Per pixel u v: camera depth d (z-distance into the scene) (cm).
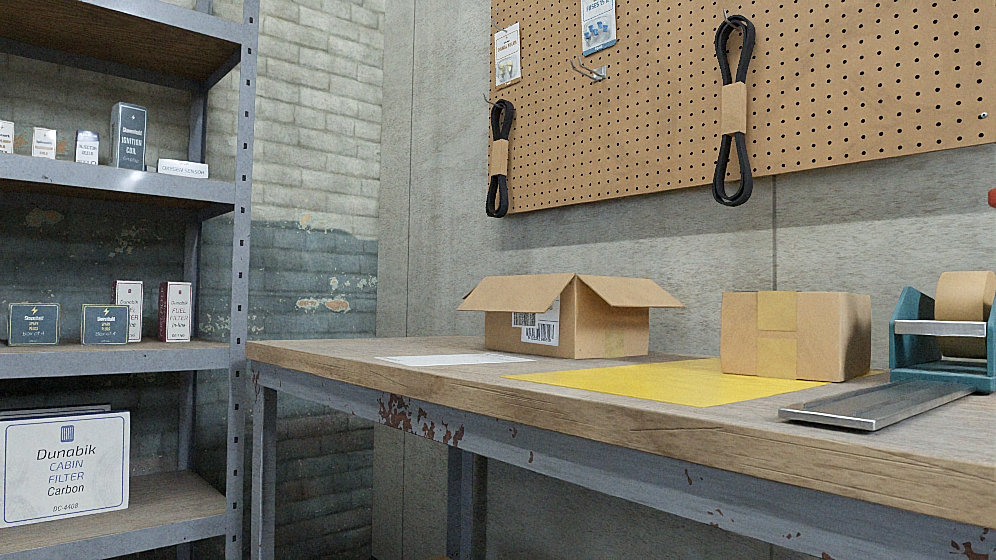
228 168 183.5
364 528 211.4
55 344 131.1
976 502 34.7
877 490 38.7
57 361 117.5
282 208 194.7
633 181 126.7
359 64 213.1
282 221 194.3
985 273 72.2
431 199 192.3
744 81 106.9
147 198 156.5
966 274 73.5
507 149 154.7
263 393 126.6
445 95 188.7
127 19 136.9
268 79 192.1
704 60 115.0
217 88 182.1
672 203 125.6
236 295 140.3
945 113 85.1
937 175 90.2
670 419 50.7
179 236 174.2
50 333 130.5
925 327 66.3
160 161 147.6
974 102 82.5
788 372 75.6
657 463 52.7
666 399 57.7
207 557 177.3
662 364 93.2
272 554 131.5
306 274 199.5
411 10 206.0
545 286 102.9
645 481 53.5
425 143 196.2
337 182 206.9
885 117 91.1
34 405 151.0
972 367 71.1
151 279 169.2
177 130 174.1
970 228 86.8
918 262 91.7
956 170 88.3
